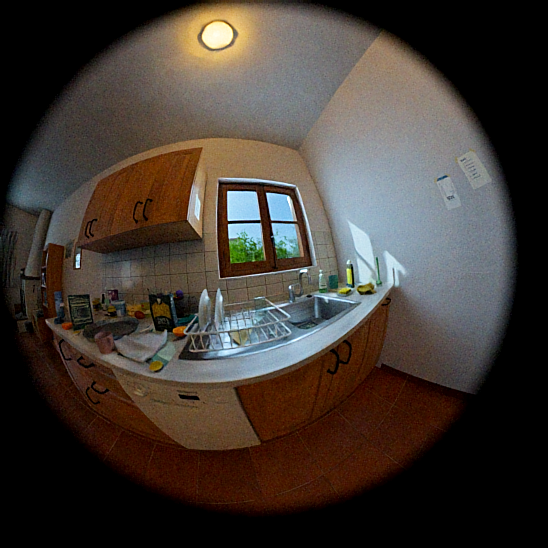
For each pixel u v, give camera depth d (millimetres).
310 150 1069
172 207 454
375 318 378
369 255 693
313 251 1024
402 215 358
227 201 936
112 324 234
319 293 828
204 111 546
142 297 576
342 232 969
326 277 1008
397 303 409
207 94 343
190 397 123
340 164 754
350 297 548
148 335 246
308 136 983
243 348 299
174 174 472
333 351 261
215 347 300
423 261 237
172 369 160
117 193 335
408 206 295
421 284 241
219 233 888
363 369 320
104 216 294
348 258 926
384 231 531
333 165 841
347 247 929
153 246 665
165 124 501
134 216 384
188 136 818
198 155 528
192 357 230
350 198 787
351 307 417
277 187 1119
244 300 770
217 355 257
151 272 634
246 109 631
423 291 219
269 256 940
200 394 135
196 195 581
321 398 228
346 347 294
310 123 784
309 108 560
